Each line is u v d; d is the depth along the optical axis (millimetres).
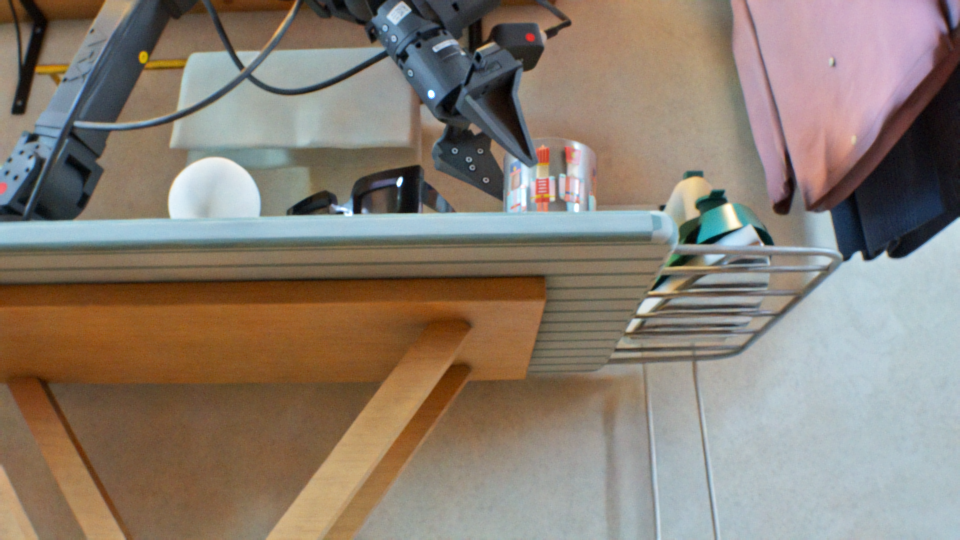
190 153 995
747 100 1054
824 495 898
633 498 898
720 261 655
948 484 900
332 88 978
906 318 979
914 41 644
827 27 800
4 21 1153
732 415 934
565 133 1080
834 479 904
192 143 951
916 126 818
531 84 1111
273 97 973
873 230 881
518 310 650
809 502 895
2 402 938
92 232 577
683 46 1137
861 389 945
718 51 1134
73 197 750
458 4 705
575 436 926
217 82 981
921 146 809
